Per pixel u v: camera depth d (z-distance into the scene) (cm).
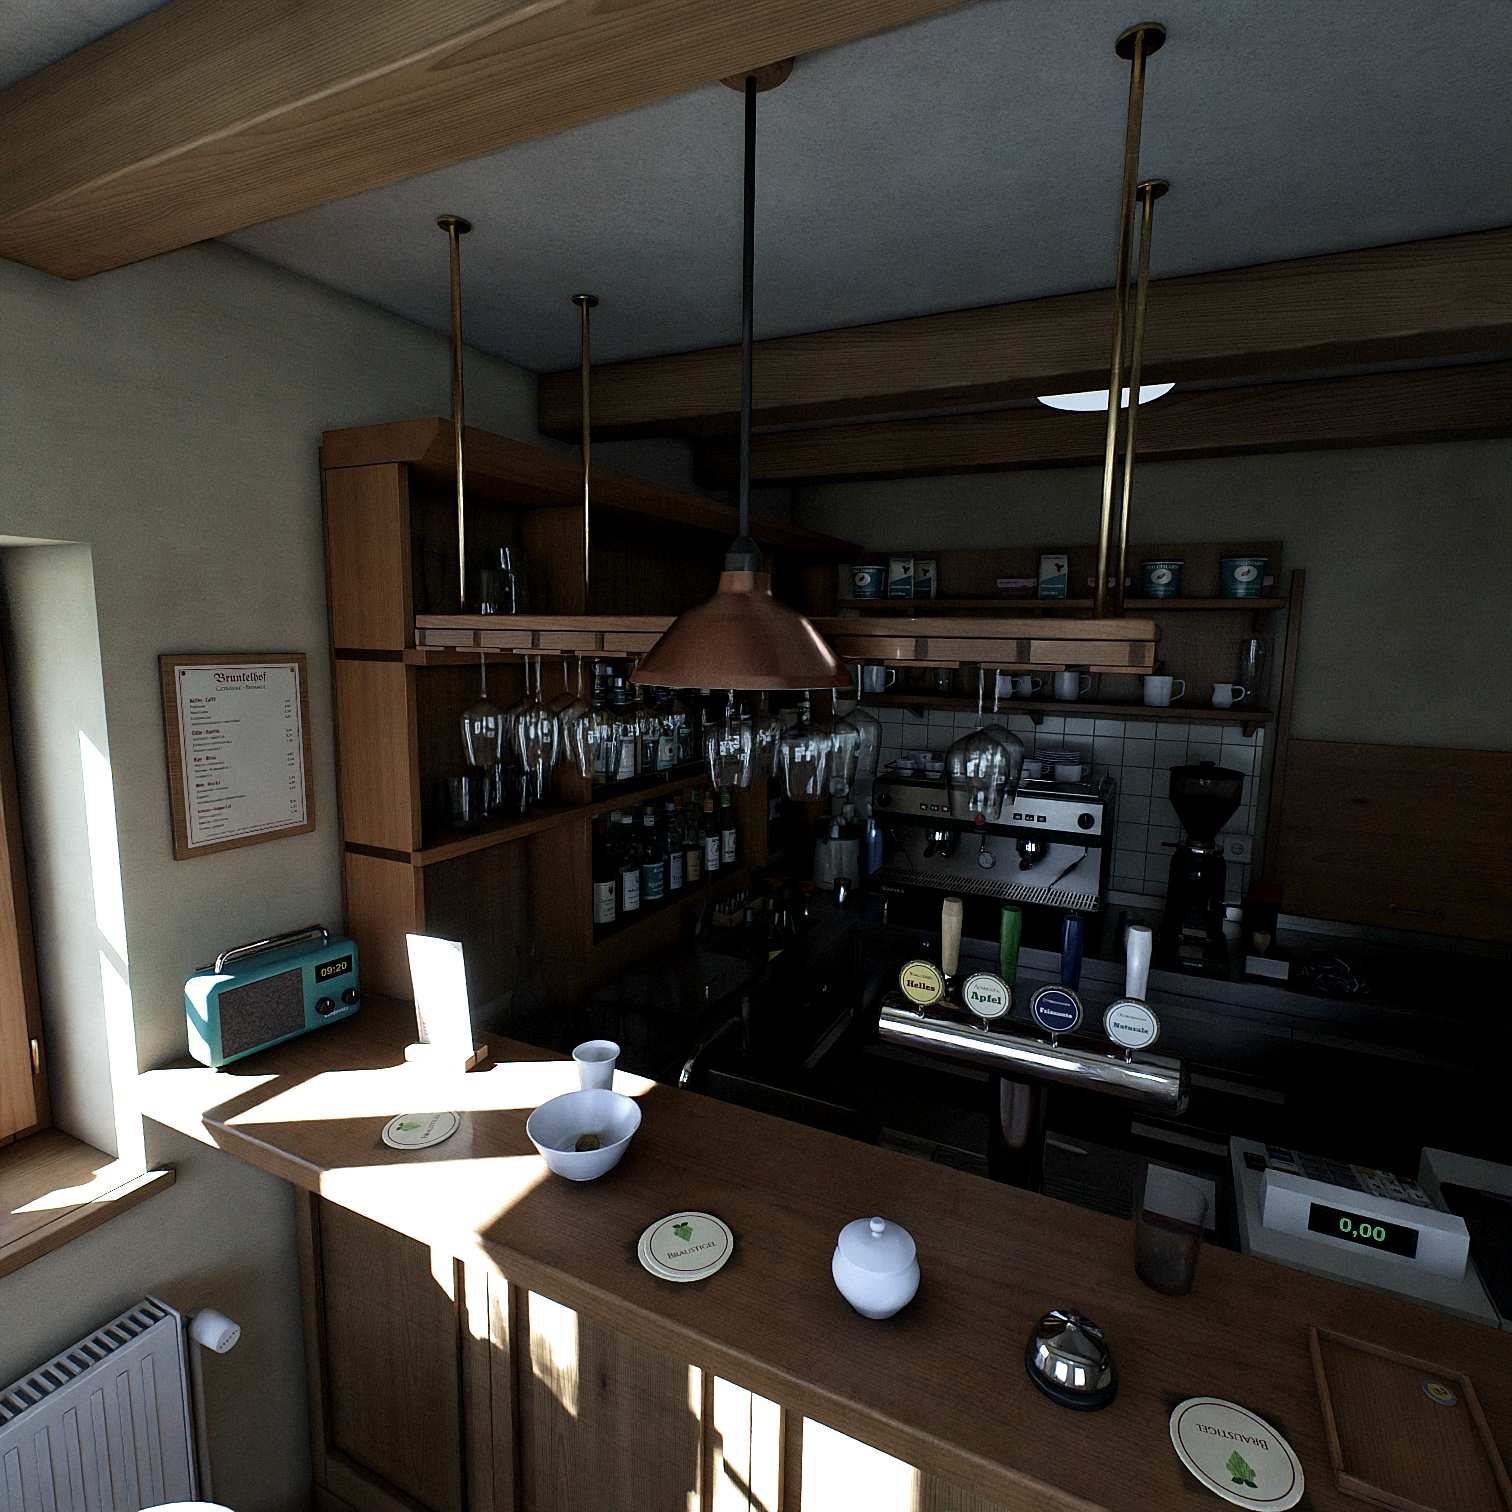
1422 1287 100.5
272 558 147.5
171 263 129.6
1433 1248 102.4
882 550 325.7
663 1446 126.3
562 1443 135.9
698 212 123.6
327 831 161.3
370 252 138.7
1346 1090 225.2
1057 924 277.9
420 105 76.9
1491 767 249.2
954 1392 79.5
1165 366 146.0
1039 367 152.9
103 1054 138.0
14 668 136.6
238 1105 124.9
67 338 118.4
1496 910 252.5
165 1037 137.4
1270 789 276.8
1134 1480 71.4
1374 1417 77.1
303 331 149.4
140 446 127.7
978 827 268.6
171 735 133.5
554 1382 135.1
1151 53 87.7
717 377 181.4
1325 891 271.4
